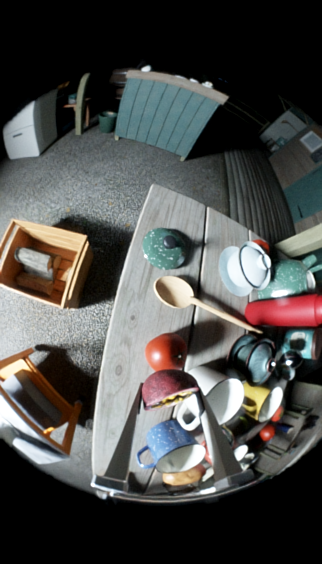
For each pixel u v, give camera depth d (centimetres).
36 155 84.8
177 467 13.4
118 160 113.8
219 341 27.5
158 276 26.0
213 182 147.4
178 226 29.2
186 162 141.3
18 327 68.5
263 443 35.7
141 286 24.7
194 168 142.9
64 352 76.7
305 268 26.6
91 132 111.5
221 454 5.4
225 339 28.1
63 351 76.6
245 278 22.8
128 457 5.2
